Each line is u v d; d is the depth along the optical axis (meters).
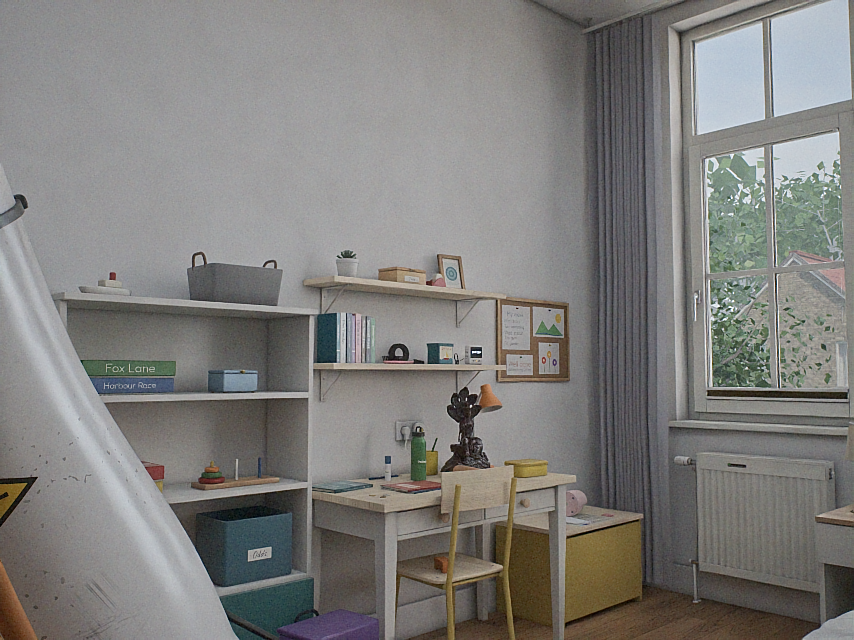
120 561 0.315
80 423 0.311
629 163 4.053
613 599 3.641
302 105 3.053
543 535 3.466
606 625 3.442
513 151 3.933
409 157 3.435
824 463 3.379
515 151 3.944
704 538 3.760
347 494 2.743
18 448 0.287
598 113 4.206
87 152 2.472
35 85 2.374
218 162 2.788
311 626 2.412
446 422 3.510
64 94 2.432
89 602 0.304
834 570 2.948
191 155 2.718
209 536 2.516
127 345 2.494
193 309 2.436
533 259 4.000
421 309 3.439
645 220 3.983
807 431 3.527
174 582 0.338
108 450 0.323
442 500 2.685
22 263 0.295
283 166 2.978
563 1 4.116
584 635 3.310
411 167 3.441
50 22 2.414
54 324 0.310
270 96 2.954
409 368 3.100
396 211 3.366
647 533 3.866
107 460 0.320
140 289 2.568
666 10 4.186
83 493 0.306
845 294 3.586
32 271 0.301
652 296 3.922
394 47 3.407
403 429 3.298
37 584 0.293
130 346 2.501
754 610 3.662
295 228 3.002
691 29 4.212
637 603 3.773
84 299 2.129
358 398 3.171
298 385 2.697
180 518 2.587
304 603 2.573
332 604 3.032
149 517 0.335
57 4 2.431
